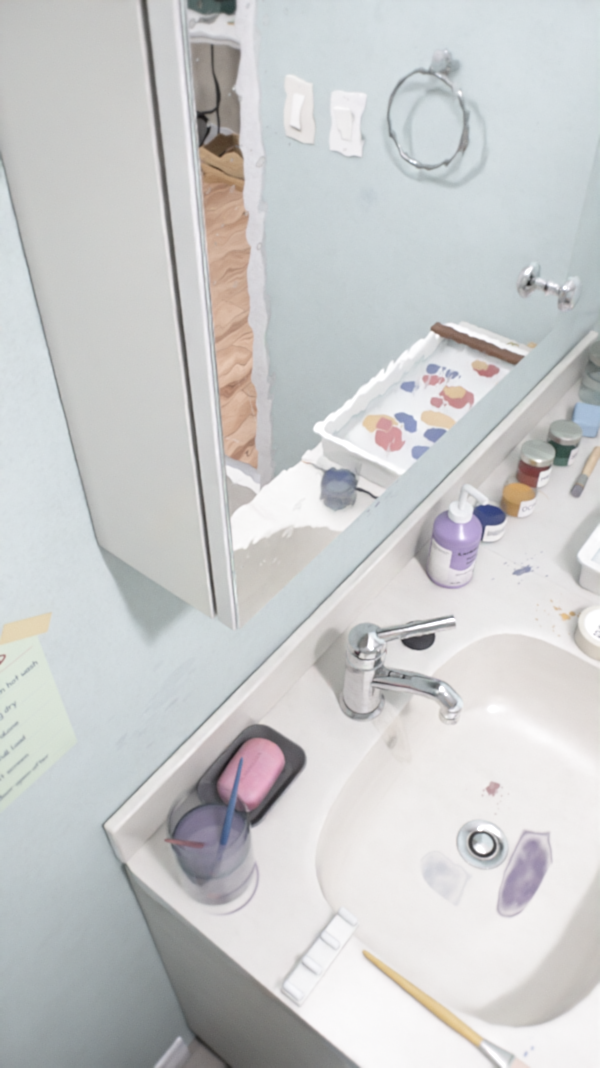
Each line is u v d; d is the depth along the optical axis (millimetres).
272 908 867
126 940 1046
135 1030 1230
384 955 953
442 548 1125
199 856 833
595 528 1261
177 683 851
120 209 396
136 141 362
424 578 1191
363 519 1052
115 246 415
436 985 935
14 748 675
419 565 1208
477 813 1093
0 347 490
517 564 1210
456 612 1147
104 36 338
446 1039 779
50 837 784
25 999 893
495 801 1104
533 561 1213
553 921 990
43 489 572
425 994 799
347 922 844
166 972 1223
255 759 947
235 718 960
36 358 515
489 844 1060
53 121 389
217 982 1000
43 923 849
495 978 945
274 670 989
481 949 970
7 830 721
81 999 1015
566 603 1158
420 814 1089
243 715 975
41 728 693
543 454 1286
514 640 1133
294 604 998
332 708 1040
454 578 1157
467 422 1202
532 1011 904
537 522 1270
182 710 887
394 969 826
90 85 360
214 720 936
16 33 370
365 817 1062
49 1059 1019
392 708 1040
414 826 1078
